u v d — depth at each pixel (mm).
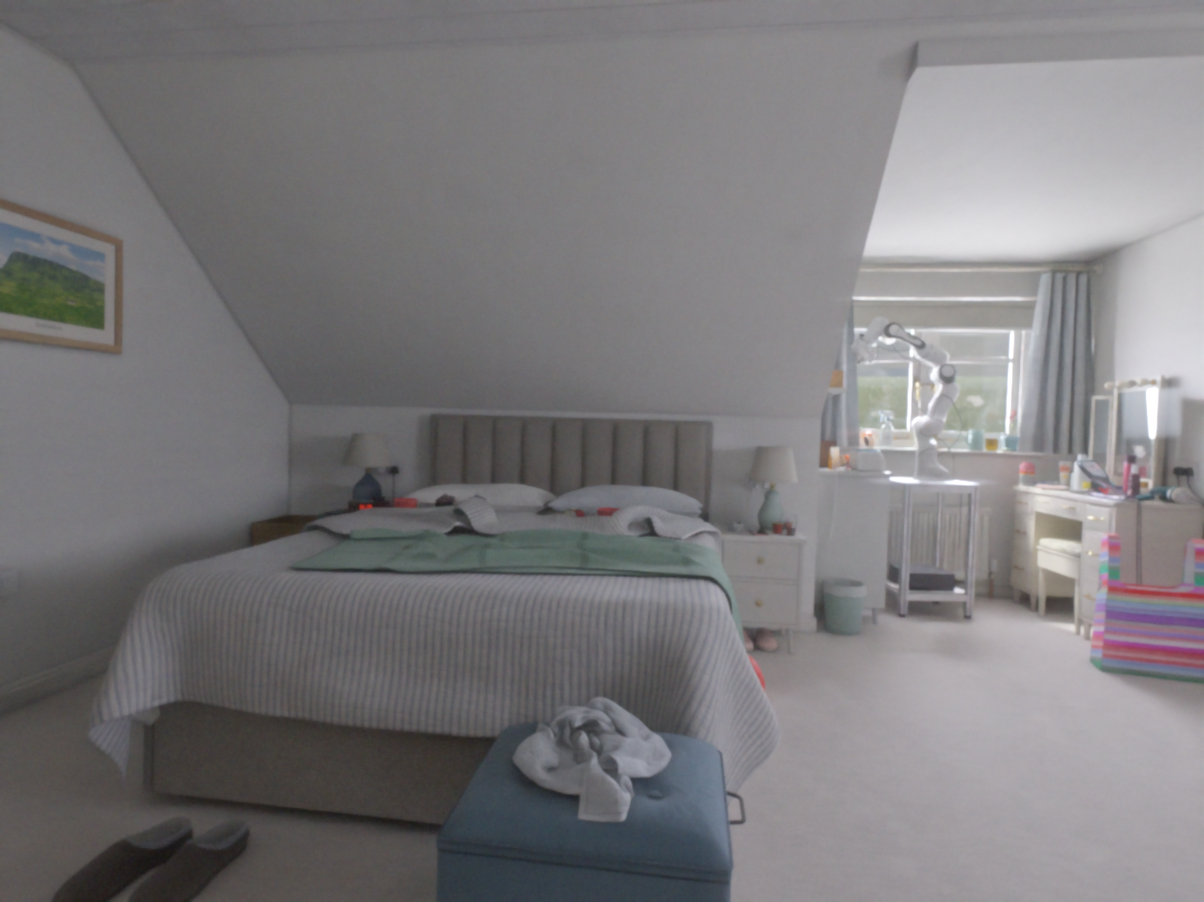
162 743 1799
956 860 1685
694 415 3667
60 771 1979
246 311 3427
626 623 1597
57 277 2491
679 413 3672
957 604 4315
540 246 2929
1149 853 1738
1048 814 1906
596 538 2298
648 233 2821
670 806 1120
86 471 2651
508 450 3723
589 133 2516
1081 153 2771
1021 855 1714
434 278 3130
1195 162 2825
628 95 2394
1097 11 2037
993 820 1868
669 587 1785
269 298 3340
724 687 1572
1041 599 4050
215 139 2701
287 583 1745
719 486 3659
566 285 3079
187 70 2496
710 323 3160
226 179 2839
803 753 2229
